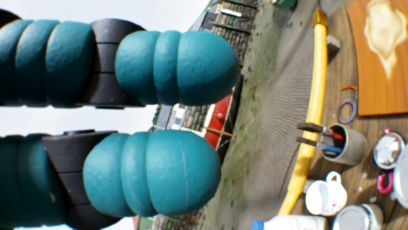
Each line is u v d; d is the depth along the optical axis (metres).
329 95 0.487
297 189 0.422
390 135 0.180
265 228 0.300
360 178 0.262
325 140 0.359
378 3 0.207
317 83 0.462
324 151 0.347
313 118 0.449
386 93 0.226
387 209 0.142
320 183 0.334
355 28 0.344
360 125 0.315
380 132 0.239
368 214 0.150
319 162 0.449
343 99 0.408
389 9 0.168
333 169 0.374
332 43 0.447
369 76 0.290
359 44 0.331
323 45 0.475
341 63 0.438
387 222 0.125
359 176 0.268
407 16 0.109
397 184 0.103
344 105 0.398
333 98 0.461
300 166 0.435
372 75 0.279
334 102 0.452
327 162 0.411
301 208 0.443
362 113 0.305
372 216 0.145
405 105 0.162
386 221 0.128
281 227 0.290
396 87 0.192
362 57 0.320
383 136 0.198
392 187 0.155
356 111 0.340
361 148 0.267
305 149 0.440
